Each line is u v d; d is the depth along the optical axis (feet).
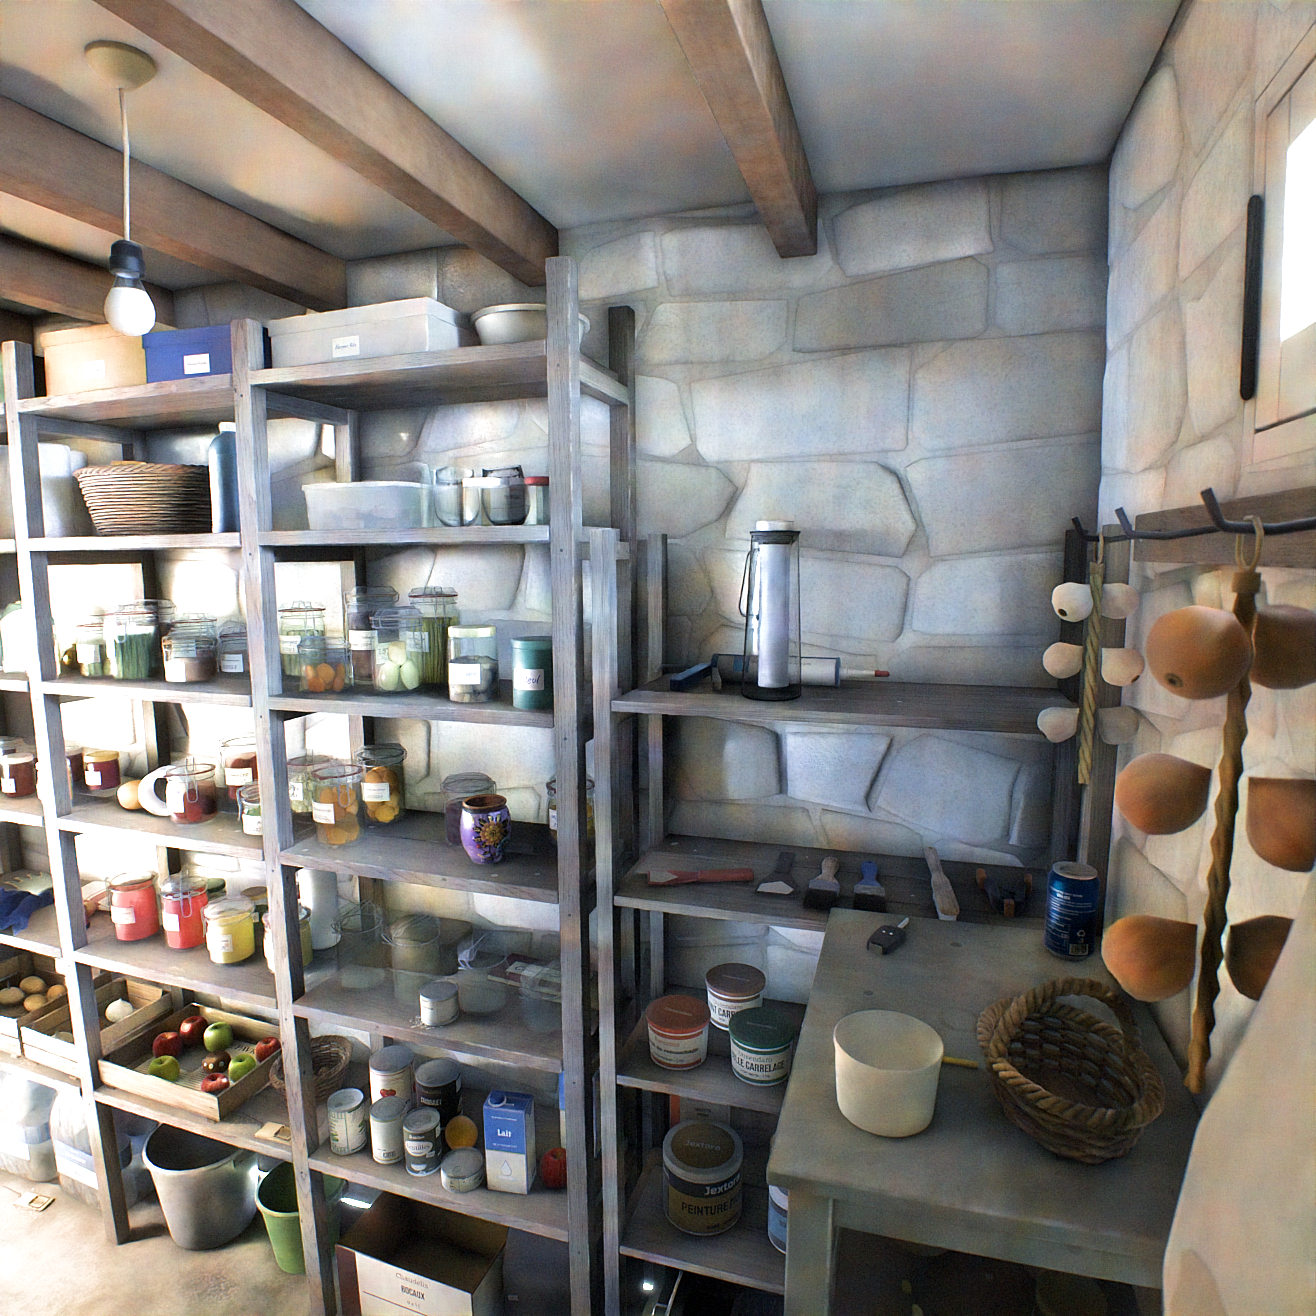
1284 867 1.607
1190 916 2.857
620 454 5.231
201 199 4.595
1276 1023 1.138
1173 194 3.178
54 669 5.918
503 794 5.993
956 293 4.661
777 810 5.384
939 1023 3.035
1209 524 2.502
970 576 4.829
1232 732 1.701
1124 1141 2.231
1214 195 2.715
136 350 5.420
